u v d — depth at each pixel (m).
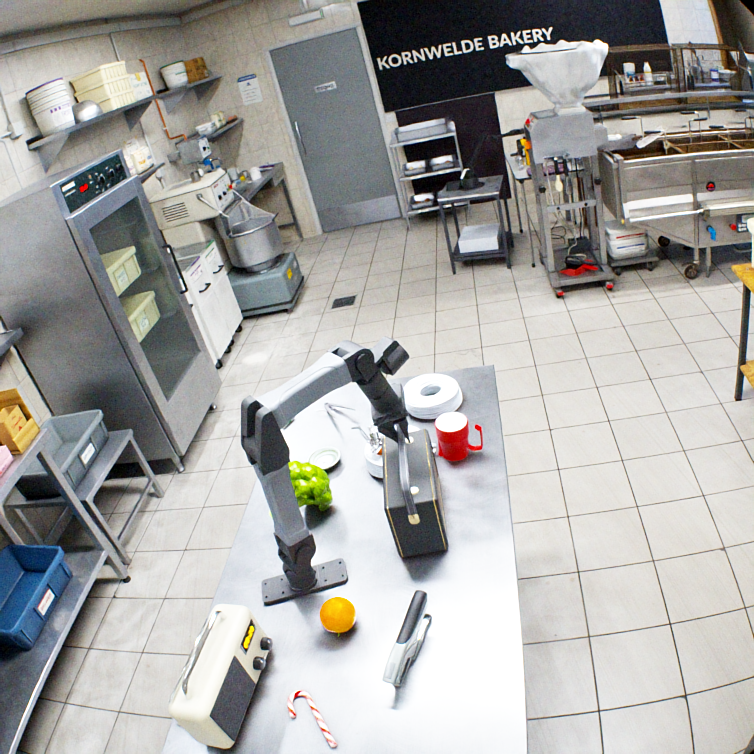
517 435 2.970
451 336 3.966
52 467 2.361
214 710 0.957
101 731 2.026
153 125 4.808
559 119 3.533
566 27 5.049
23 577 2.548
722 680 1.617
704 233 3.624
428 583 1.256
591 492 2.520
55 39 3.413
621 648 1.866
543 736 1.683
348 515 1.496
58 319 2.876
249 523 1.557
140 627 2.475
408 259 5.306
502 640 1.091
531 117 3.736
